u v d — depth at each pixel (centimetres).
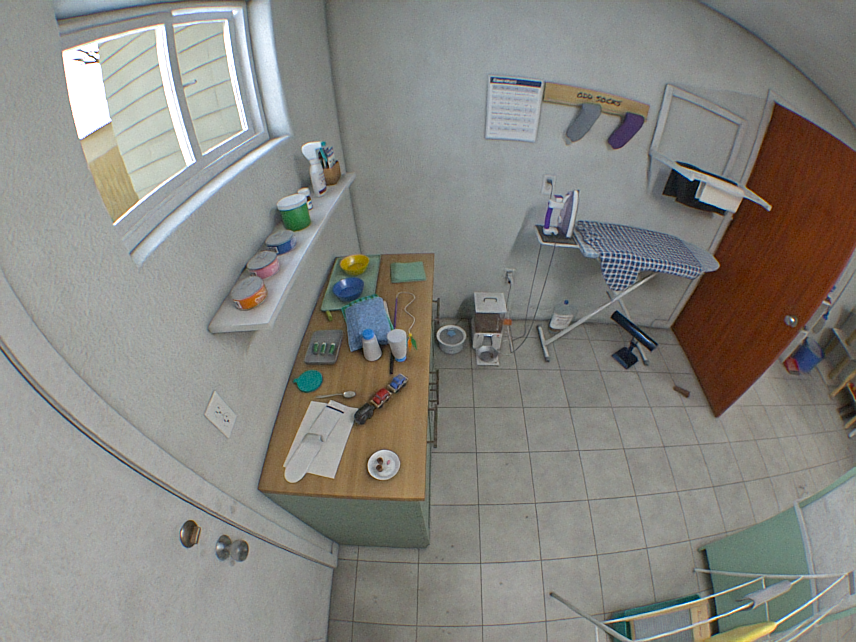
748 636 49.9
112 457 39.0
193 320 60.3
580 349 232.9
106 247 34.2
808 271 107.0
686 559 146.4
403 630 133.7
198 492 60.2
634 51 92.5
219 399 70.5
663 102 111.1
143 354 46.5
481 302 207.8
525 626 134.2
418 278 140.0
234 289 67.0
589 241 156.7
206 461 65.4
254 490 85.8
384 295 134.5
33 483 22.0
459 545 157.6
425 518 116.5
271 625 84.4
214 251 64.6
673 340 241.8
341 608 138.5
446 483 176.6
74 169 21.7
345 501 91.1
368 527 118.8
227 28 48.1
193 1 25.4
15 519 17.1
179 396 57.0
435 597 143.0
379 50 103.9
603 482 175.2
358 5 82.1
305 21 71.5
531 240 194.1
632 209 169.5
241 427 80.8
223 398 72.8
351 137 141.0
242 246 76.1
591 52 98.7
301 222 87.5
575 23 86.8
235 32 52.1
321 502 93.3
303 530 117.9
